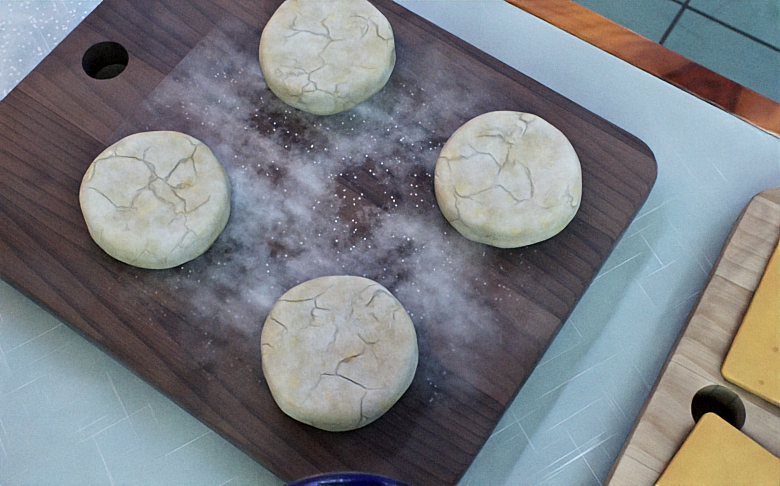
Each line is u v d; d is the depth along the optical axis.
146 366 0.423
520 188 0.440
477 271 0.442
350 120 0.474
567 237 0.449
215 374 0.421
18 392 0.437
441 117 0.475
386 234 0.449
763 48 1.609
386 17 0.499
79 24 0.497
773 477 0.400
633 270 0.463
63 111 0.475
